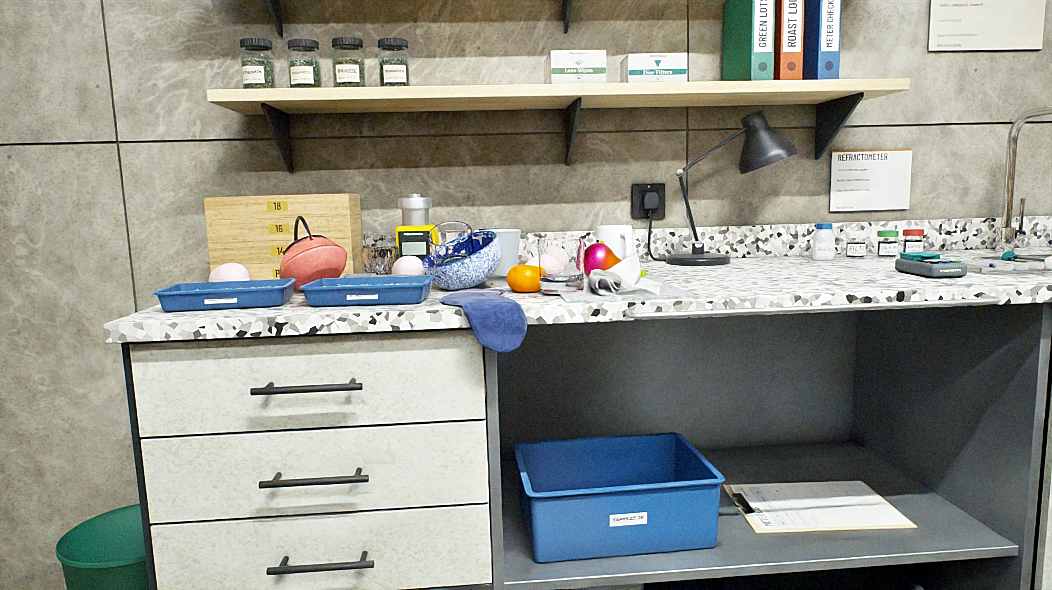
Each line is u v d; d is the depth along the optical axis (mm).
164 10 1592
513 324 1090
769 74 1515
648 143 1728
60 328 1674
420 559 1175
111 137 1622
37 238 1640
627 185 1739
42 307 1664
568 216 1738
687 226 1669
